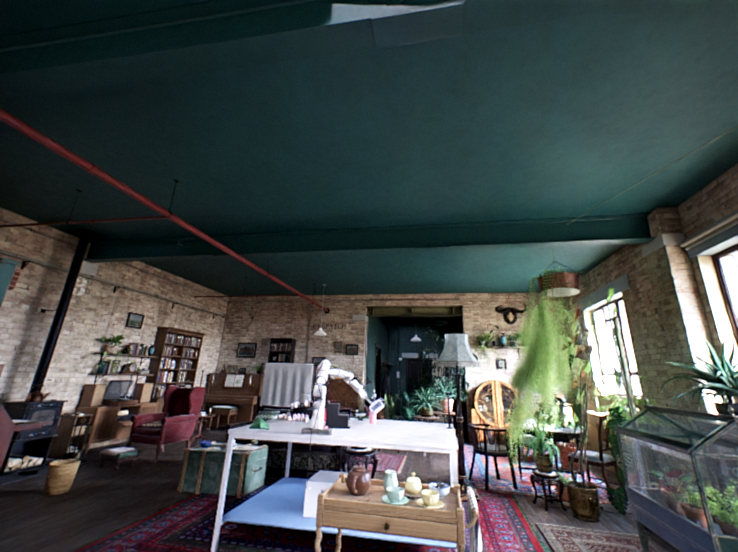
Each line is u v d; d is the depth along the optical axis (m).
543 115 2.922
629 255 5.396
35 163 3.881
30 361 5.282
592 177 3.768
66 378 5.763
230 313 9.967
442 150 3.399
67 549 2.707
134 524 3.130
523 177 3.803
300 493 3.360
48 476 3.878
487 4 1.747
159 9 2.188
